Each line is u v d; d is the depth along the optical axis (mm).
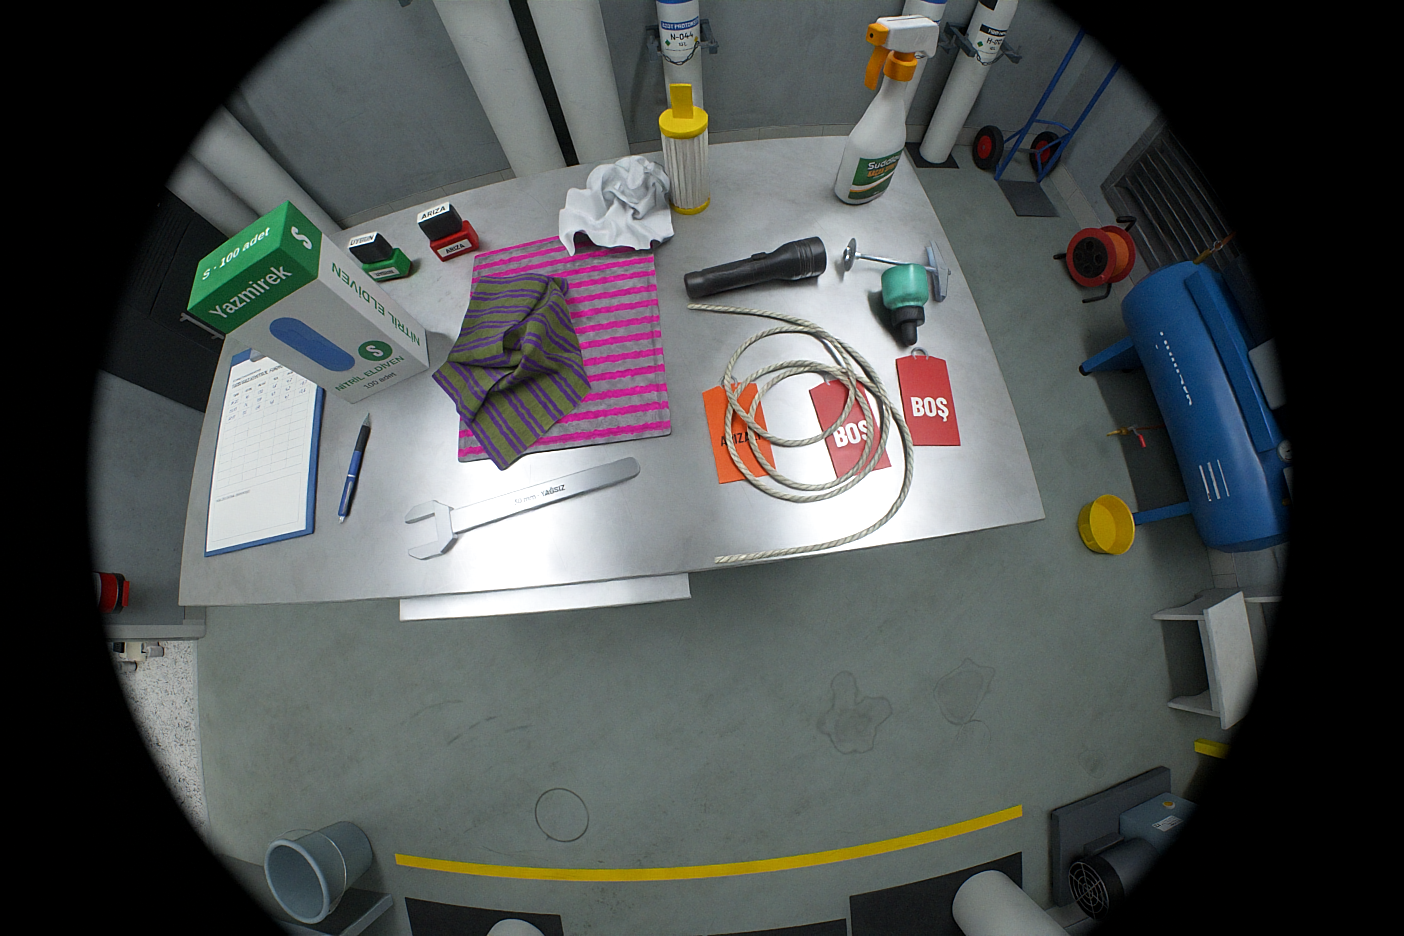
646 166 490
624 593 453
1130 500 1233
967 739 1105
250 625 1330
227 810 1144
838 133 1652
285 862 928
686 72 1233
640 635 1250
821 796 1101
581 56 1084
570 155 1654
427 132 1413
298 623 1321
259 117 1103
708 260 493
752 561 404
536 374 451
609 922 1035
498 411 453
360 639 1295
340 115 1229
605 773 1155
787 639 1220
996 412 424
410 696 1240
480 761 1180
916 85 1288
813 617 1230
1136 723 1050
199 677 1287
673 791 1132
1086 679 1108
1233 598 892
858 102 1506
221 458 474
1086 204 1458
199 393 1289
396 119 1321
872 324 458
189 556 449
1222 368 824
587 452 442
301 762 1193
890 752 1117
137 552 1099
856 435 424
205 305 270
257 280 280
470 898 1065
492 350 439
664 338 470
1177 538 1182
